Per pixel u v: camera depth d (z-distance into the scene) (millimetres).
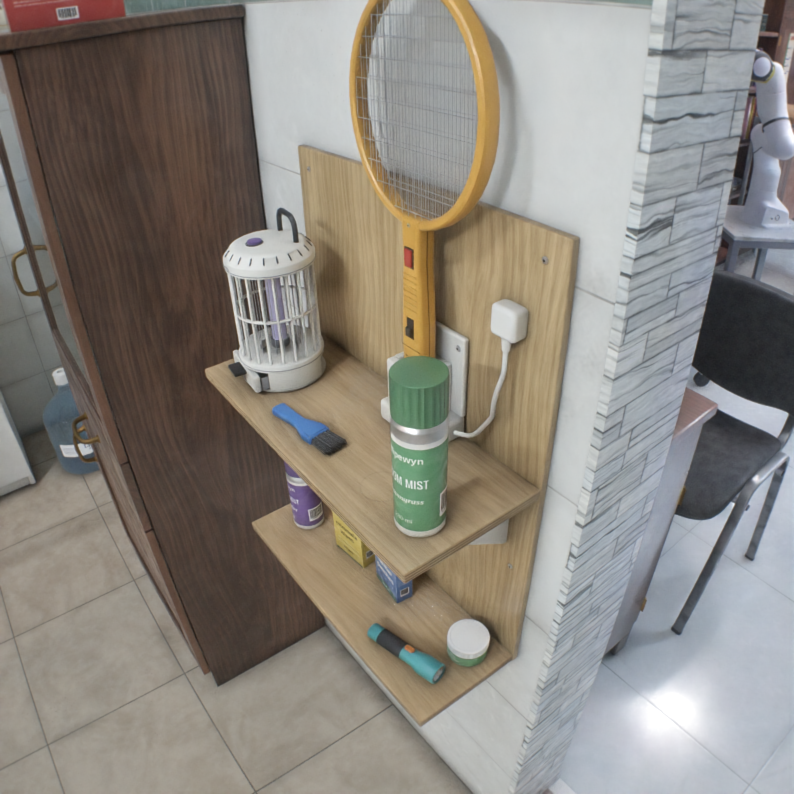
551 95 530
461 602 1002
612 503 736
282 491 1413
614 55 464
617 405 628
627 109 476
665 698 1513
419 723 847
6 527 2053
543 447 703
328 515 1185
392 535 683
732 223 2382
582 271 582
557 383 652
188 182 974
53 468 2315
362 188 800
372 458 788
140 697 1549
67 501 2165
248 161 1021
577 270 587
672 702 1501
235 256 812
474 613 980
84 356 997
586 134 518
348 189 826
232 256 815
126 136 880
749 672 1549
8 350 2290
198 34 871
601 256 557
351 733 1480
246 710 1530
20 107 772
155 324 1051
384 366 922
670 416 731
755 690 1503
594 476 669
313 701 1554
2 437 2058
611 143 502
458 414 801
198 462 1236
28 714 1487
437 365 597
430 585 1046
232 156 999
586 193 543
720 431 1654
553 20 494
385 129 735
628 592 1423
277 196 1026
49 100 790
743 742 1390
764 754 1358
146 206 950
